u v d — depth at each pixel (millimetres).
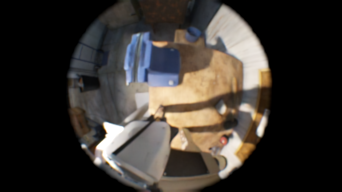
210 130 289
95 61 942
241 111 272
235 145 230
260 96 141
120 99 1158
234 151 212
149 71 164
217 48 499
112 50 1035
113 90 1137
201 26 611
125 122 446
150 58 133
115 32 972
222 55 246
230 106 276
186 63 253
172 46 244
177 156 105
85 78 699
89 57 733
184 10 461
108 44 1007
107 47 1017
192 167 78
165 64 181
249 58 192
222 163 84
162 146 64
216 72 256
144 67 132
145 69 135
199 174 59
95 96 1147
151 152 52
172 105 270
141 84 1131
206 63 252
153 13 521
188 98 268
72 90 1104
